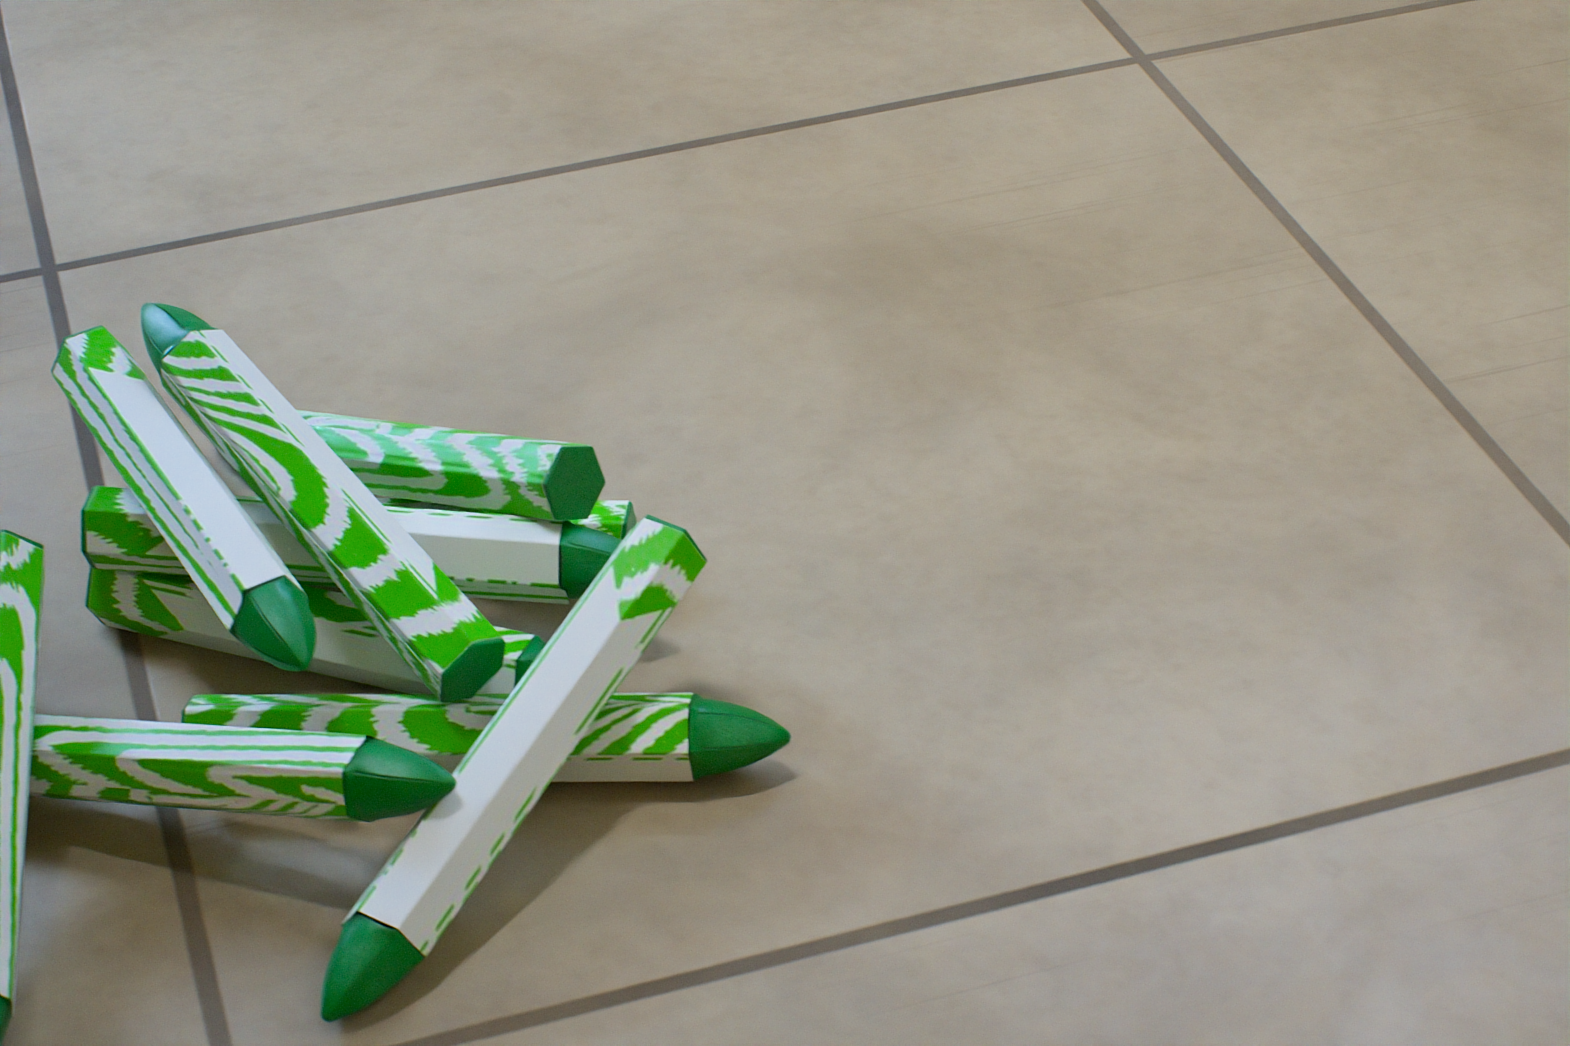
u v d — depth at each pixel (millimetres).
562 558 619
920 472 681
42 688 633
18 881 558
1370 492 666
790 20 864
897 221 770
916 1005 547
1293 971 549
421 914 552
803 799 594
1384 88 815
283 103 839
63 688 633
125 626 645
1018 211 771
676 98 829
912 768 599
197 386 626
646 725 591
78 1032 551
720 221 775
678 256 762
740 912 569
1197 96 816
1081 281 743
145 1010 555
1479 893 563
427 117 828
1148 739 603
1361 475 672
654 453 692
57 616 653
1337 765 594
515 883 578
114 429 629
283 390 721
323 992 547
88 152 822
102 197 801
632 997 552
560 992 554
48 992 560
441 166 805
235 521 599
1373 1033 535
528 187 794
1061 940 558
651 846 585
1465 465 673
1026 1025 541
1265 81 821
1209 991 546
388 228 780
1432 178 775
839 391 709
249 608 581
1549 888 563
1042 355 717
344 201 793
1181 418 693
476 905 574
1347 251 748
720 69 842
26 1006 557
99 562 634
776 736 594
